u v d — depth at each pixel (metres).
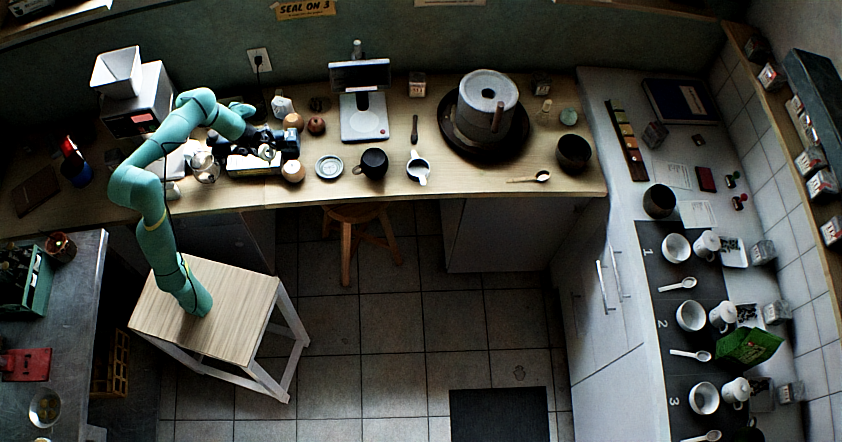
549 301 2.320
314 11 1.520
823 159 0.903
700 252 1.354
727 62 1.342
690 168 1.450
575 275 1.987
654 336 1.350
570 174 1.578
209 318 1.762
